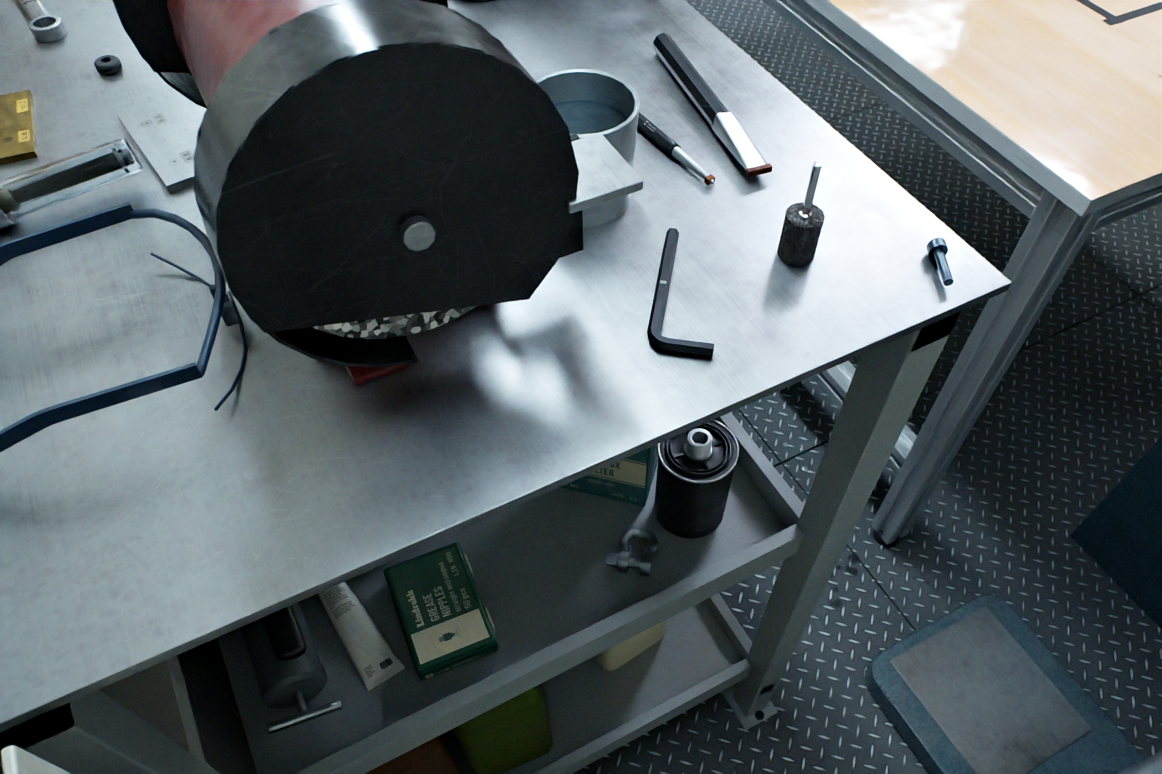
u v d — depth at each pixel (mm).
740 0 2544
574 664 806
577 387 510
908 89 999
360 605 824
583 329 538
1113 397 1665
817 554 848
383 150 349
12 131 640
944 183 2047
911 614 1388
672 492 817
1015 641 1312
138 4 480
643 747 1256
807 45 2402
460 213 392
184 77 548
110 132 649
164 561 437
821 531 820
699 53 729
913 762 1250
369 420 493
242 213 339
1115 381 1689
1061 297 1825
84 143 641
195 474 469
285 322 389
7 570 433
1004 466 1564
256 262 359
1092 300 1822
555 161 397
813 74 2316
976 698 1258
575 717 1149
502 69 348
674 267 572
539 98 367
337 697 784
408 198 372
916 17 1027
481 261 420
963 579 1427
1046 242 907
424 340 530
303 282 378
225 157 325
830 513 790
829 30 1095
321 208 355
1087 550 1454
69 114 662
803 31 1126
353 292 396
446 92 343
